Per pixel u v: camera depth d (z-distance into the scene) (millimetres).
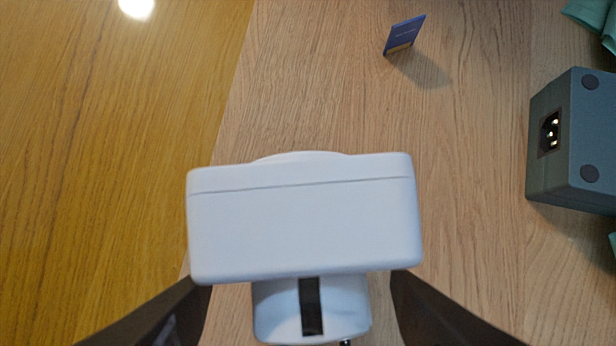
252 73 250
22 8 268
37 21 265
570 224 220
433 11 262
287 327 93
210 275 88
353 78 248
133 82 250
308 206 91
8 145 238
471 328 81
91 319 208
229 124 240
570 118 194
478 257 215
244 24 262
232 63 253
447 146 234
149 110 244
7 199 228
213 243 90
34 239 221
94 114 244
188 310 99
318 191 92
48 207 226
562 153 194
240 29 261
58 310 210
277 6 265
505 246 216
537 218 221
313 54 253
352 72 249
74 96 247
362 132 237
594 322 204
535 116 230
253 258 89
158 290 212
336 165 94
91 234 222
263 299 99
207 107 244
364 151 234
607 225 219
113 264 217
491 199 224
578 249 216
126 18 264
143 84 249
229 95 245
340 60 252
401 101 243
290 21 261
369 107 242
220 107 244
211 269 88
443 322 84
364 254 89
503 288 210
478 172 229
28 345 205
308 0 266
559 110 205
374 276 212
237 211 91
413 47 254
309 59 252
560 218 221
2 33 262
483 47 254
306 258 88
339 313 95
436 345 87
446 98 243
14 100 247
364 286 104
